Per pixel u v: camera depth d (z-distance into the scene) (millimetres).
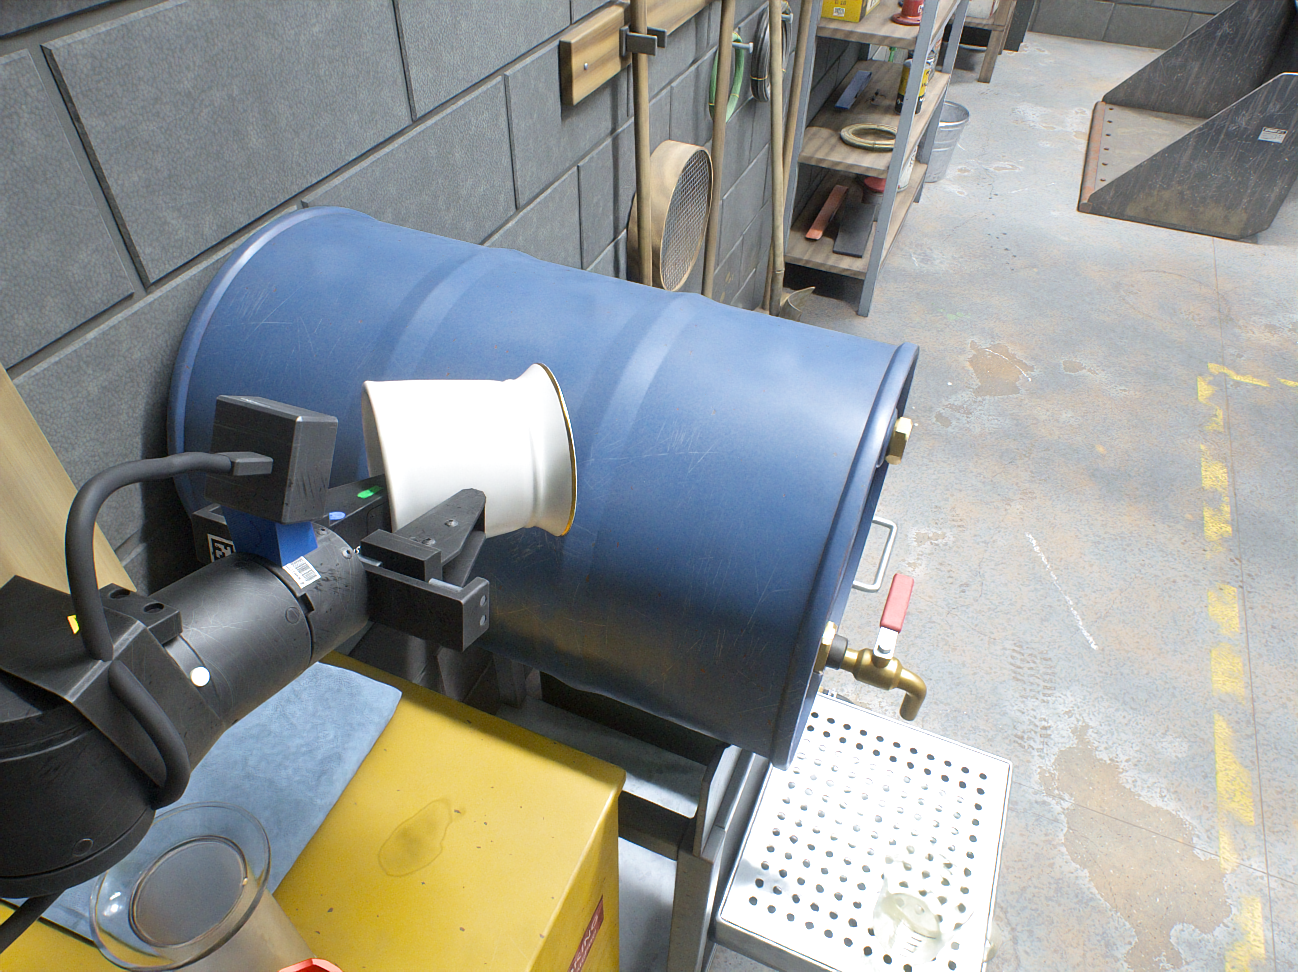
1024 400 2627
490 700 1731
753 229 2595
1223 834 1666
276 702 730
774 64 2002
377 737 719
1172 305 3029
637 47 1370
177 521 842
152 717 266
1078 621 2029
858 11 2434
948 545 2194
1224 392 2674
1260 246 3346
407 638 1340
